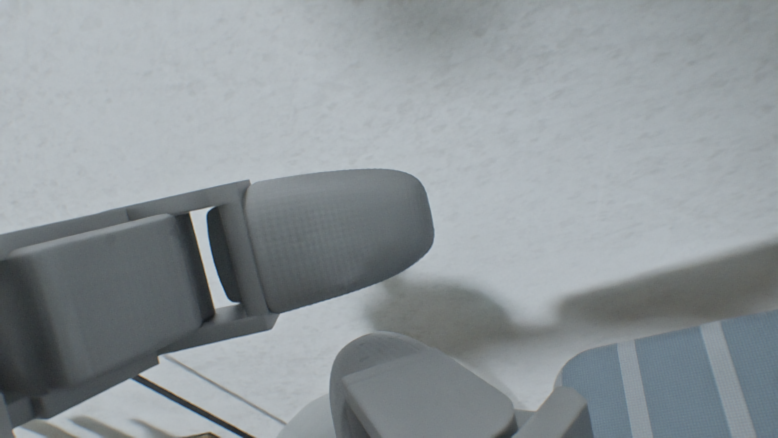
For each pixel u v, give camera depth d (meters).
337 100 0.296
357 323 0.452
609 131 0.289
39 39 0.291
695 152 0.292
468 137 0.303
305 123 0.310
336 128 0.310
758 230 0.326
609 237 0.345
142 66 0.296
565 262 0.367
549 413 0.056
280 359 0.512
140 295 0.085
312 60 0.280
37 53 0.298
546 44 0.259
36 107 0.326
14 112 0.331
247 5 0.263
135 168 0.352
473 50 0.266
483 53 0.266
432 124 0.300
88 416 0.673
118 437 0.713
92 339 0.079
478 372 0.485
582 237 0.348
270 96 0.299
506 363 0.468
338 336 0.470
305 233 0.096
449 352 0.467
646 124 0.284
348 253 0.098
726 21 0.242
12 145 0.351
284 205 0.096
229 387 0.568
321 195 0.097
